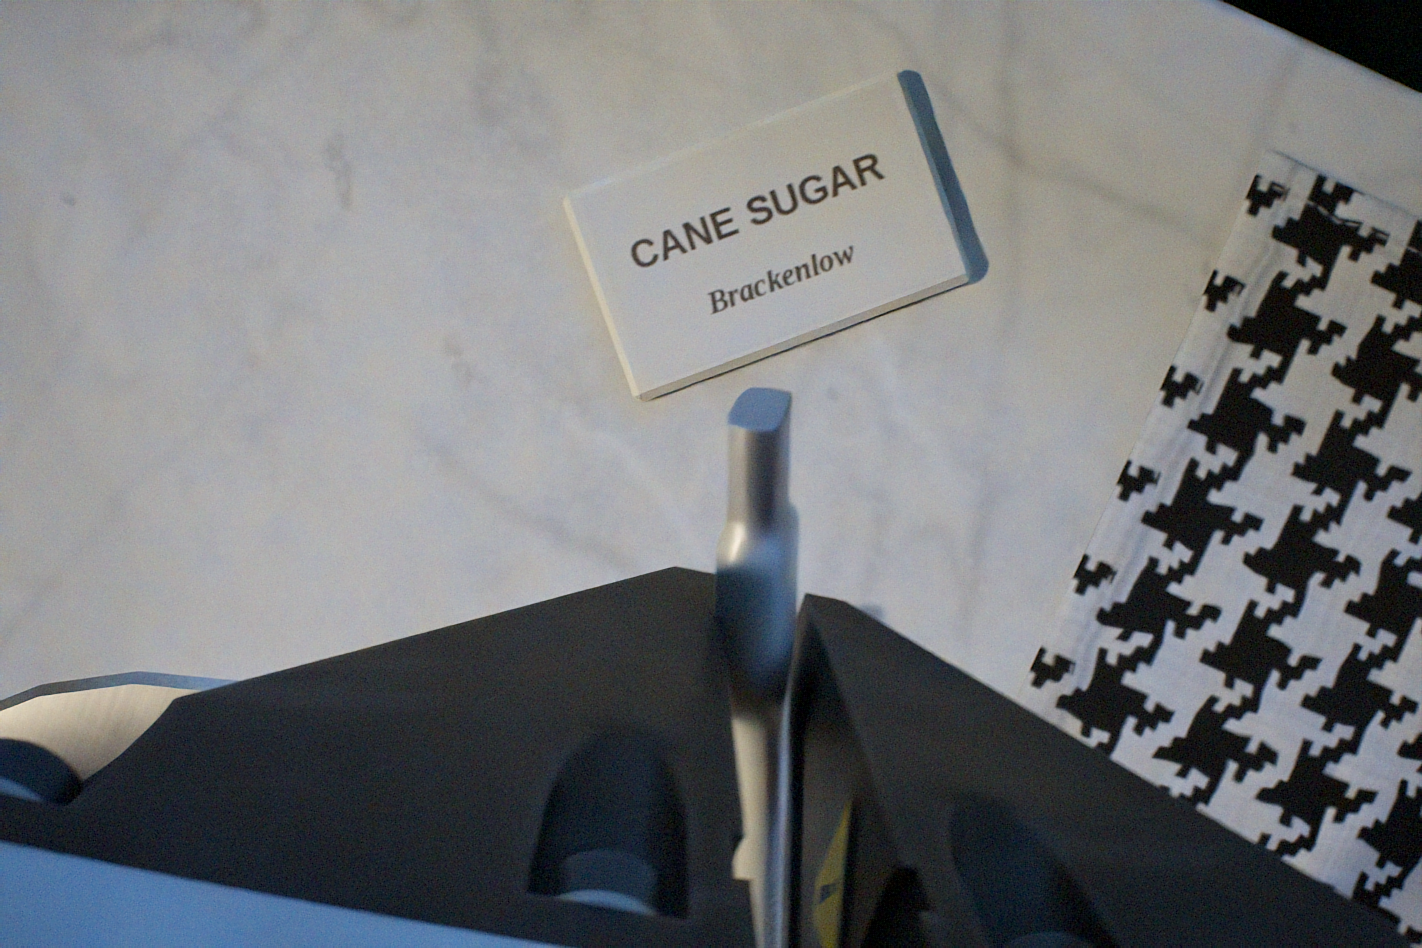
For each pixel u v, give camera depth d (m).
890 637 0.107
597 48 0.209
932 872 0.065
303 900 0.050
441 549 0.212
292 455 0.212
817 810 0.089
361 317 0.211
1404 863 0.206
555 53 0.209
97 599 0.214
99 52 0.212
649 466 0.210
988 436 0.208
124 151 0.212
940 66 0.207
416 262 0.211
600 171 0.209
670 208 0.206
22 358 0.214
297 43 0.211
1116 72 0.206
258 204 0.212
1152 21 0.205
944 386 0.208
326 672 0.073
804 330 0.205
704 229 0.205
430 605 0.212
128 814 0.053
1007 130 0.206
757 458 0.094
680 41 0.208
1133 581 0.207
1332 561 0.205
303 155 0.211
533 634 0.087
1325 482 0.205
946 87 0.207
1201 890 0.071
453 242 0.211
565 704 0.076
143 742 0.059
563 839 0.065
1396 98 0.204
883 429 0.208
